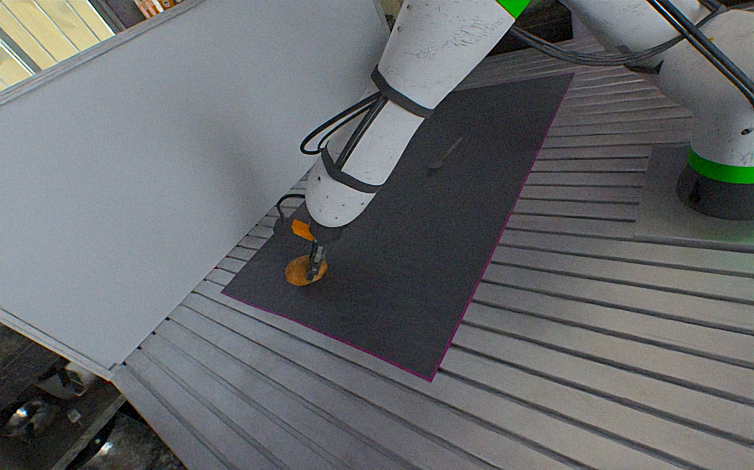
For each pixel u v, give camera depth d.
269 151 1.227
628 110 0.879
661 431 0.427
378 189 0.550
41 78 0.765
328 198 0.540
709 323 0.490
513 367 0.559
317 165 0.546
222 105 1.085
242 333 0.847
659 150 0.726
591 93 0.990
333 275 0.867
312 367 0.696
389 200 1.003
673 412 0.435
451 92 1.361
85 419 1.358
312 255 0.762
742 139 0.492
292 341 0.765
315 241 0.797
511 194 0.824
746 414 0.408
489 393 0.534
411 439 0.530
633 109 0.872
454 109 1.249
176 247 1.027
